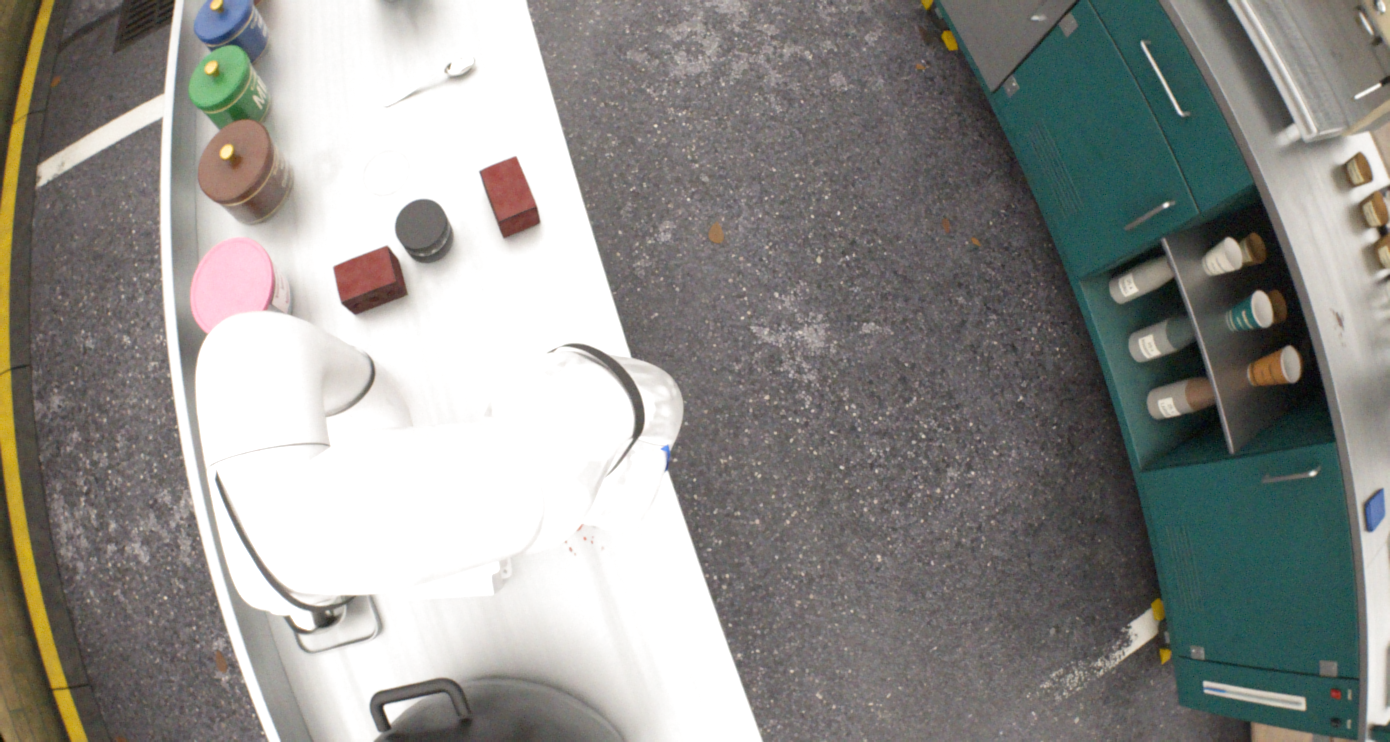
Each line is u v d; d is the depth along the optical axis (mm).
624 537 792
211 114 746
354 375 447
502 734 500
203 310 690
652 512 802
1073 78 1472
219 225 794
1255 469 1207
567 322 835
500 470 347
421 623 736
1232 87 1059
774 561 1653
